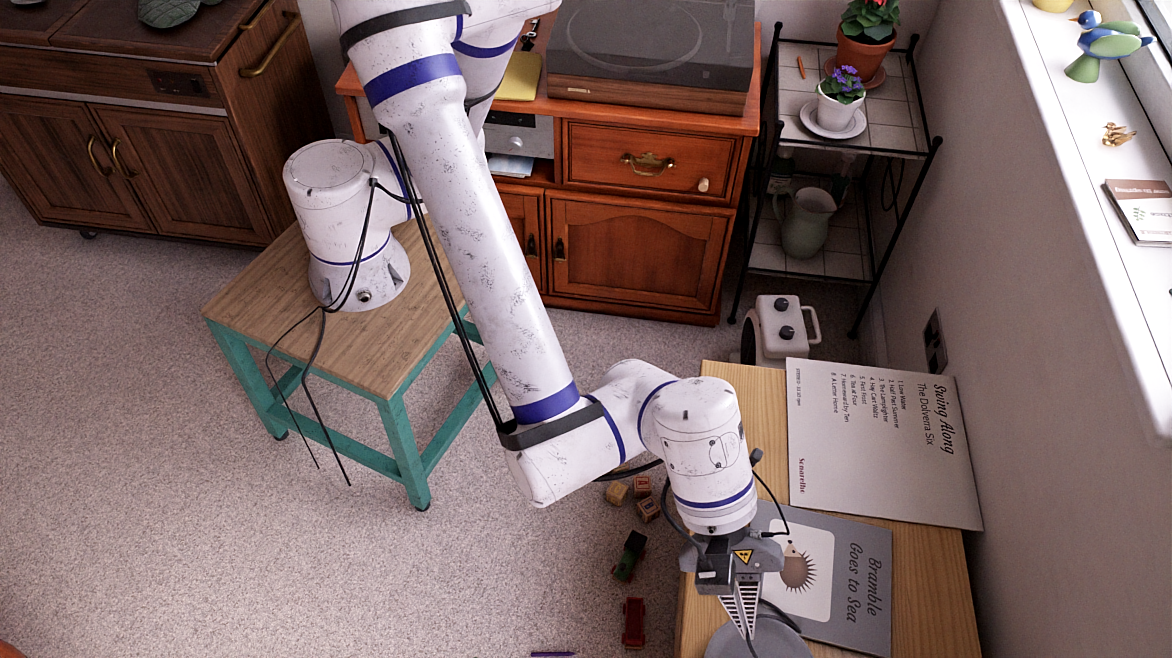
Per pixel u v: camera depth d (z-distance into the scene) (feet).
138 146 6.324
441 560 5.632
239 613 5.376
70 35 5.627
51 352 6.769
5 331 6.909
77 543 5.680
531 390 3.079
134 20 5.761
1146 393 2.823
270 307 5.074
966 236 4.957
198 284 7.288
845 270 6.595
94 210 7.013
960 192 5.152
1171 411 2.771
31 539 5.695
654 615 5.401
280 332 4.945
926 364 5.386
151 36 5.628
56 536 5.712
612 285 6.767
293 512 5.853
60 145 6.449
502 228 3.016
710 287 6.571
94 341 6.850
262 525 5.785
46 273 7.353
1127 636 2.926
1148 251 3.279
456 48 3.304
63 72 5.820
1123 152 3.696
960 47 5.490
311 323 4.994
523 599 5.461
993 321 4.411
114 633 5.282
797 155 7.360
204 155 6.291
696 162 5.685
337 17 2.838
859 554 4.082
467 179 2.939
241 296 5.131
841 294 7.304
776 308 5.972
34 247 7.566
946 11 5.887
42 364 6.687
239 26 5.775
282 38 6.164
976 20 5.247
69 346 6.812
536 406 3.093
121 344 6.833
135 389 6.536
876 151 5.521
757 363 5.923
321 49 7.250
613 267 6.594
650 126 5.501
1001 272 4.387
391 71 2.808
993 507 4.132
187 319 7.020
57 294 7.189
